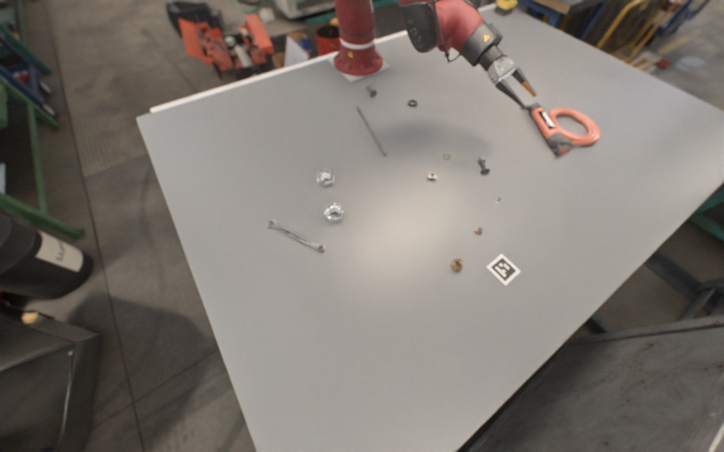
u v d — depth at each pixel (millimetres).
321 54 2095
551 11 1343
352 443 457
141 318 1208
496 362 529
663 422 485
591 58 1154
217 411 1041
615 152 853
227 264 615
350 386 500
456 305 584
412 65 1078
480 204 728
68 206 1499
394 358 526
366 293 591
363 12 867
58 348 809
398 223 688
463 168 795
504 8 1310
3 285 1047
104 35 2464
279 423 467
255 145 816
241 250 635
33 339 821
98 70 2179
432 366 521
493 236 678
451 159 813
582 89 1030
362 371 513
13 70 1864
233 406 1051
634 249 672
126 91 2050
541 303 593
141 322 1199
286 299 579
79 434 933
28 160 1399
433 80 1028
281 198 717
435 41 602
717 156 859
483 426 1045
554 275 628
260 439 455
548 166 811
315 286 596
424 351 535
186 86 2107
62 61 2227
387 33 2664
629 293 1345
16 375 725
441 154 822
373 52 1001
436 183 762
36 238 1097
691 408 471
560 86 1035
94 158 1691
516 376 517
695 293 1348
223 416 1034
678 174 812
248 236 654
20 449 774
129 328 1184
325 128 866
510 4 1300
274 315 561
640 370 642
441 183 762
